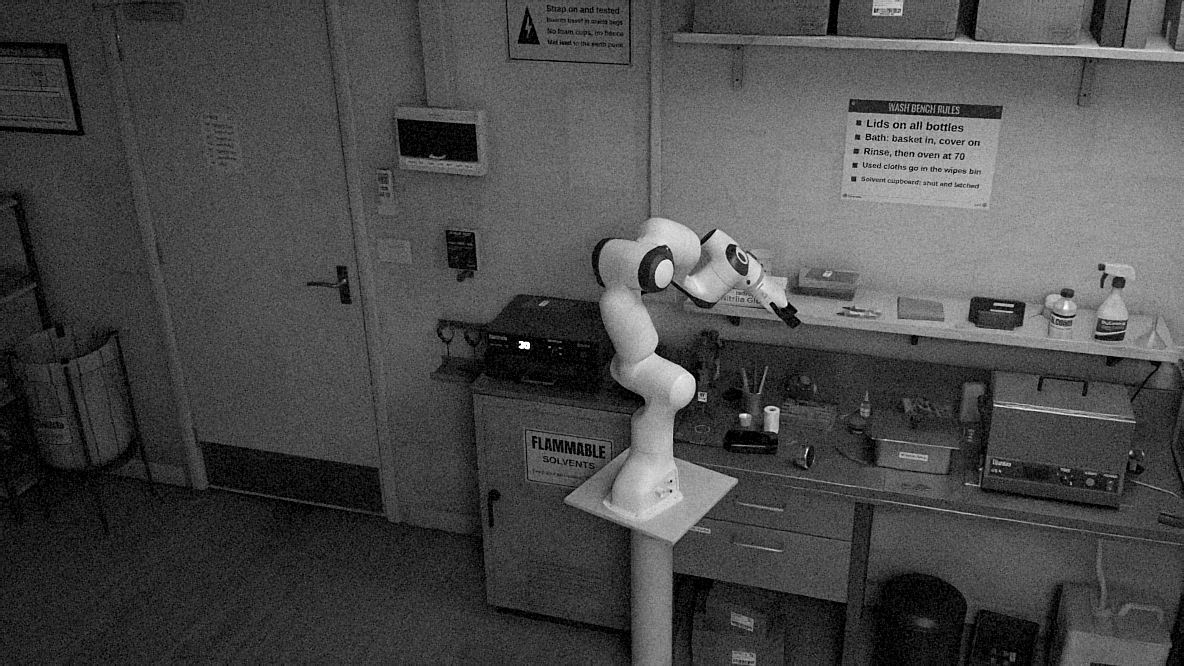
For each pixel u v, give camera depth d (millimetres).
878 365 3381
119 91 3818
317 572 3991
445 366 3852
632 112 3314
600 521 3405
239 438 4349
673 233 2547
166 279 4123
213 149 3820
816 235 3303
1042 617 3600
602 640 3631
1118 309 2899
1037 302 3193
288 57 3586
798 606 3780
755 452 3062
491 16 3322
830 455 3057
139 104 3834
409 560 4047
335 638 3662
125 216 4055
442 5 3322
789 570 3094
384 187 3647
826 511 2979
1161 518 2734
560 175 3470
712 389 3207
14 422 4436
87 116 3919
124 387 4416
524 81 3376
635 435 2733
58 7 3767
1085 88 2902
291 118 3677
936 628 3142
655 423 2686
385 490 4221
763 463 3021
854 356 3392
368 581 3938
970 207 3134
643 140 3340
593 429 3271
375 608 3800
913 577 3318
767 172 3267
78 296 4288
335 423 4173
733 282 2798
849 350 3426
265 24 3561
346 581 3940
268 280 3985
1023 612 3613
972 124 3039
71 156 4015
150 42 3717
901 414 3070
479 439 3413
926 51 3000
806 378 3288
